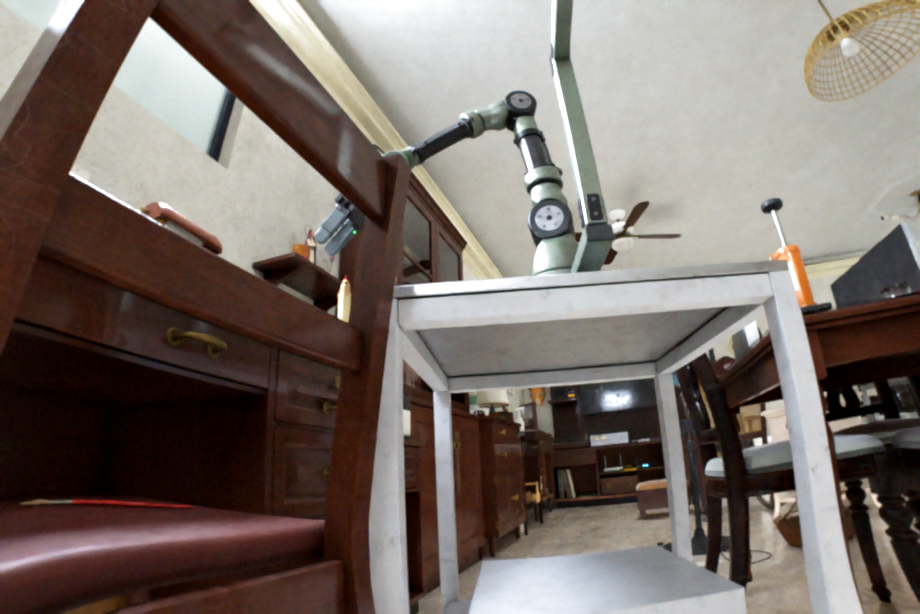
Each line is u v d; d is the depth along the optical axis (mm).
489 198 3469
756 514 2512
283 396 762
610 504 4468
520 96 970
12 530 256
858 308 754
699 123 2665
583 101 2513
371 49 2104
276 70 347
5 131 159
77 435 793
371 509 482
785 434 2259
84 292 441
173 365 562
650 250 4432
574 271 736
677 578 579
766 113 2529
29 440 702
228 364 654
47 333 398
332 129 426
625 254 4502
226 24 289
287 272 1551
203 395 736
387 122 2475
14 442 679
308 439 804
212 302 288
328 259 1895
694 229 4030
